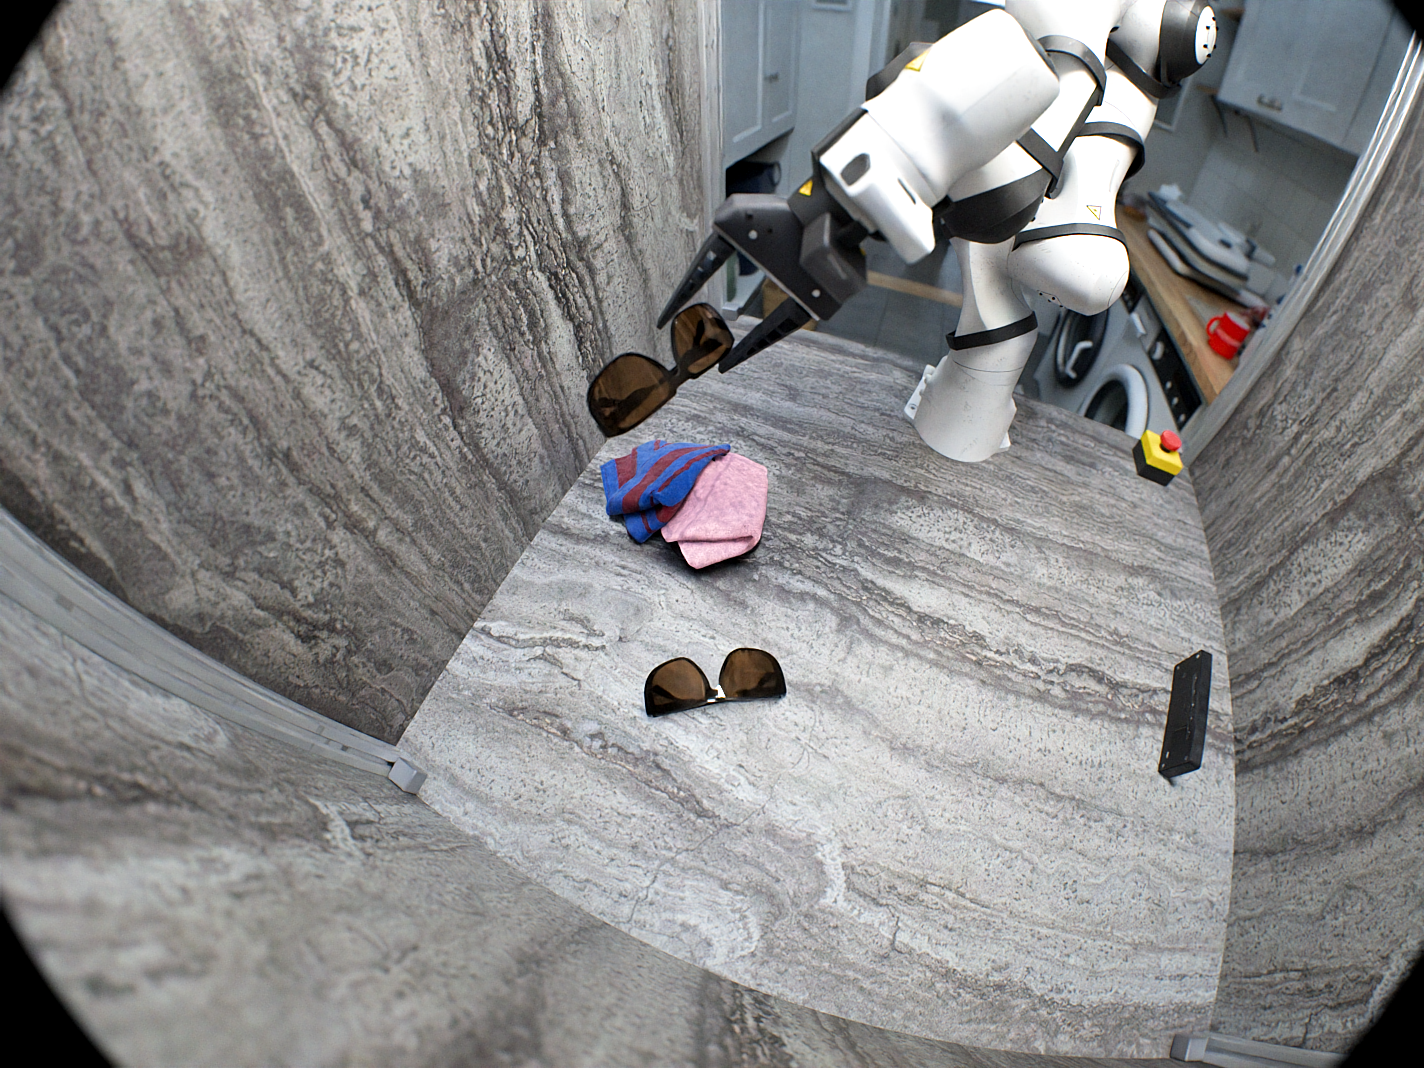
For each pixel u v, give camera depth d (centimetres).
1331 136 46.3
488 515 53.1
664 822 42.4
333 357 29.4
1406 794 14.2
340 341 29.5
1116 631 52.4
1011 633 53.5
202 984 5.4
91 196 9.9
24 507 10.4
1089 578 57.5
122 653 15.7
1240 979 21.2
